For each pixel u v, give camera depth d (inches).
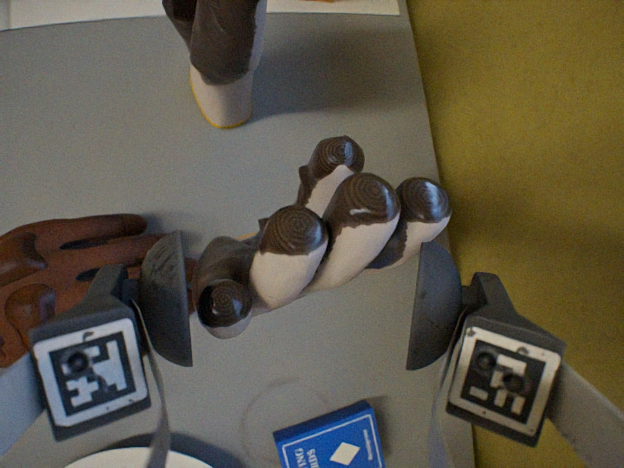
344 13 13.12
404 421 13.31
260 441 11.86
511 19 10.20
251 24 6.14
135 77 11.17
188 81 11.62
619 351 8.53
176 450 11.12
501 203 12.09
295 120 12.55
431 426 2.17
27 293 7.89
